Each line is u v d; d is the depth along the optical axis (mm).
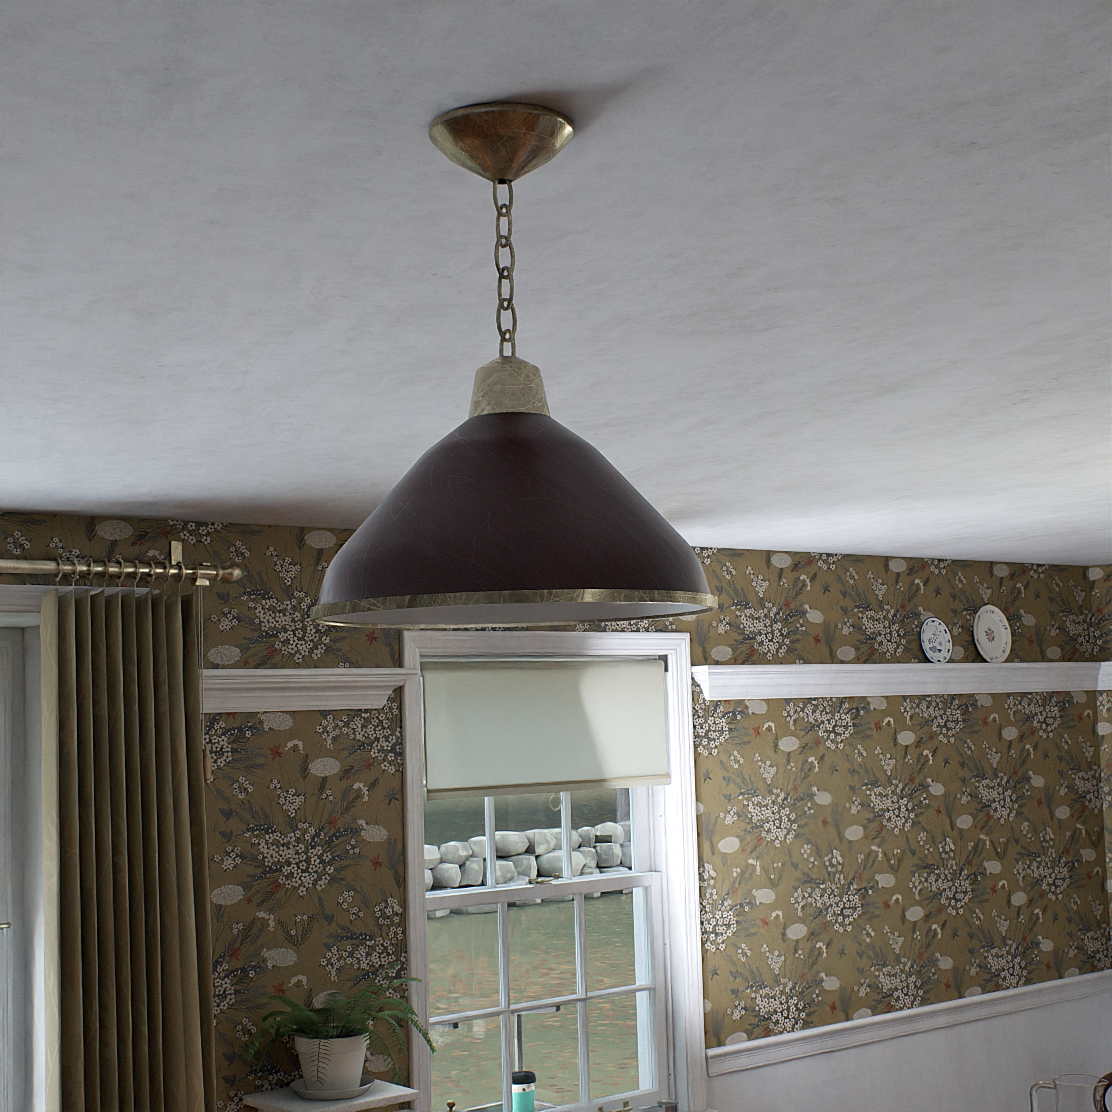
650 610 1498
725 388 2618
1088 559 6064
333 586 1320
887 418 2938
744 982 5103
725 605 5194
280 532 4263
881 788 5555
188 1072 3804
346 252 1793
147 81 1300
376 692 4355
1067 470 3679
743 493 3905
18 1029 4351
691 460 3364
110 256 1781
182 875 3843
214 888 4066
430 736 4502
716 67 1307
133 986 3775
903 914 5567
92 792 3726
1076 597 6311
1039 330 2274
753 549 5290
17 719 4421
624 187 1599
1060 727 6179
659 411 2802
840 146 1501
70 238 1711
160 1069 3730
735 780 5154
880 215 1716
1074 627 6286
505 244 1416
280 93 1334
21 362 2281
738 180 1588
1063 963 6066
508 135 1382
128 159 1478
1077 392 2744
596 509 1293
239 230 1701
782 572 5360
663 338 2253
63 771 3734
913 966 5574
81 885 3748
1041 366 2520
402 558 1267
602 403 2714
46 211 1619
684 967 4958
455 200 1624
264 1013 4118
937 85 1359
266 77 1300
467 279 1918
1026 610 6117
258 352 2264
